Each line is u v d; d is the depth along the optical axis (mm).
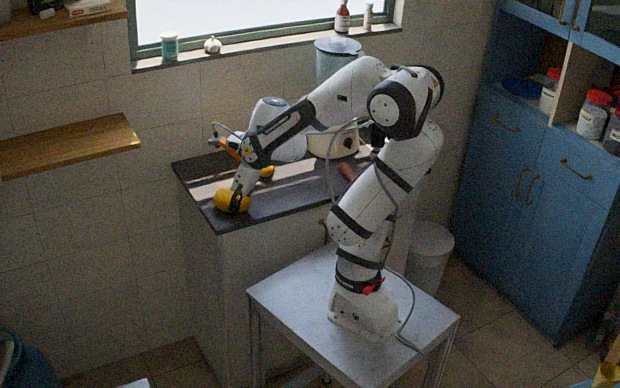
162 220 2045
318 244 1932
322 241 1934
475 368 2373
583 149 2086
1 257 1769
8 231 1738
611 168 1985
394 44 2171
